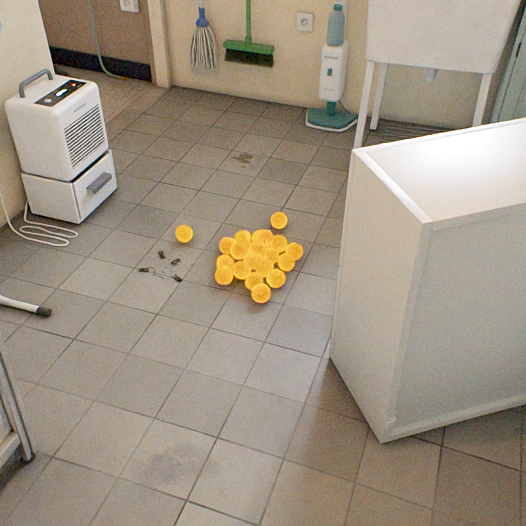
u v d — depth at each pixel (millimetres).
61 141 2427
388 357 1659
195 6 3463
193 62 3530
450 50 2580
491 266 1551
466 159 1576
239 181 2952
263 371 2037
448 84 3248
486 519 1672
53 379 2011
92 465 1775
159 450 1809
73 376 2020
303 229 2655
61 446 1823
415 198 1439
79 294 2322
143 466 1770
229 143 3240
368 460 1791
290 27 3349
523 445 1845
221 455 1796
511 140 1650
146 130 3336
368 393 1839
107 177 2702
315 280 2395
